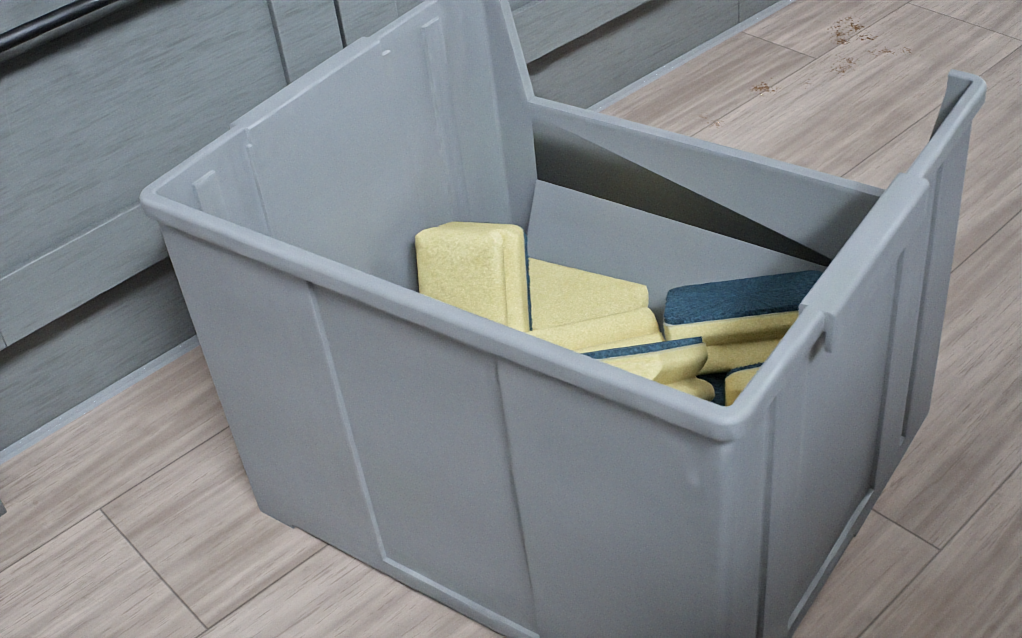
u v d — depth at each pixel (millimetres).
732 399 861
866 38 1552
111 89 945
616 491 694
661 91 1487
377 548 920
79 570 973
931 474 974
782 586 790
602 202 1112
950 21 1573
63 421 1109
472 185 1130
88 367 1107
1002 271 1164
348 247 1000
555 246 1147
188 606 936
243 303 817
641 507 689
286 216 926
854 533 926
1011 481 959
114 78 942
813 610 883
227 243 769
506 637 891
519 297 1026
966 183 1283
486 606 881
